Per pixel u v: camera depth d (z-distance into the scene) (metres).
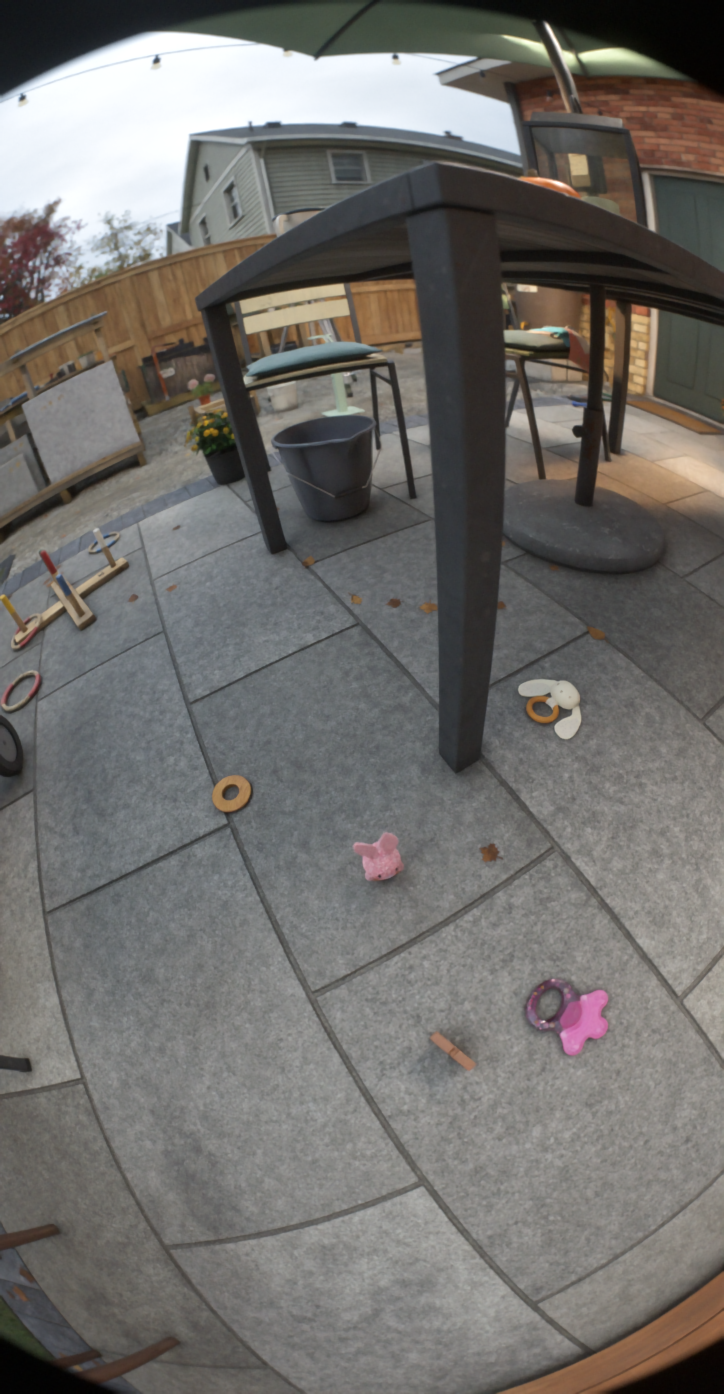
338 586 1.055
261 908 0.600
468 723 0.607
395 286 4.469
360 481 1.182
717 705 0.701
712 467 1.466
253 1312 0.176
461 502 0.358
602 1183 0.281
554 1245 0.229
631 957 0.476
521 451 1.552
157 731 0.840
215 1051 0.470
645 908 0.513
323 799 0.701
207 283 3.540
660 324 1.879
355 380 2.950
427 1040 0.460
